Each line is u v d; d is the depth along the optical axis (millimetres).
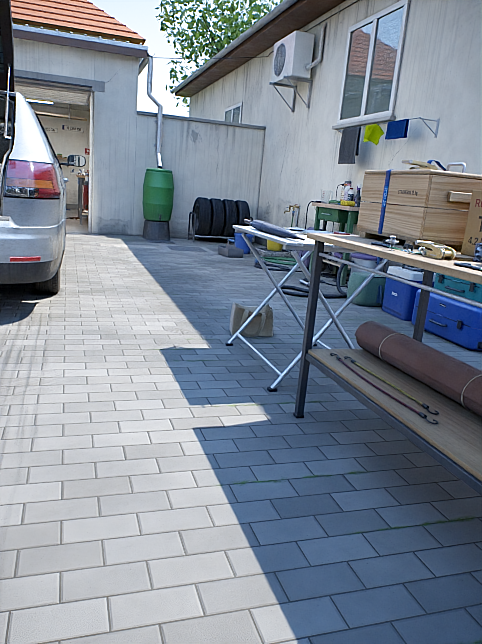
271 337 3409
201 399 2326
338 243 1832
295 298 4743
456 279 3683
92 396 2257
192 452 1859
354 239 1924
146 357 2815
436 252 1472
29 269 3142
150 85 8219
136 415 2112
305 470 1804
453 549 1455
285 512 1557
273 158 8653
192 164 8821
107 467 1716
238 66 10392
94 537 1378
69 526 1413
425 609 1231
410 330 3921
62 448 1810
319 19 7095
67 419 2026
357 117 6095
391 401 1665
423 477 1825
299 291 5100
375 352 2066
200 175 8906
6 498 1509
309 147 7369
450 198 1695
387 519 1566
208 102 12659
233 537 1426
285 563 1343
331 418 2245
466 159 4470
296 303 4531
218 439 1971
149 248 7357
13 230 3029
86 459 1753
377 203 1947
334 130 6682
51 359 2661
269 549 1390
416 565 1378
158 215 8390
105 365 2642
